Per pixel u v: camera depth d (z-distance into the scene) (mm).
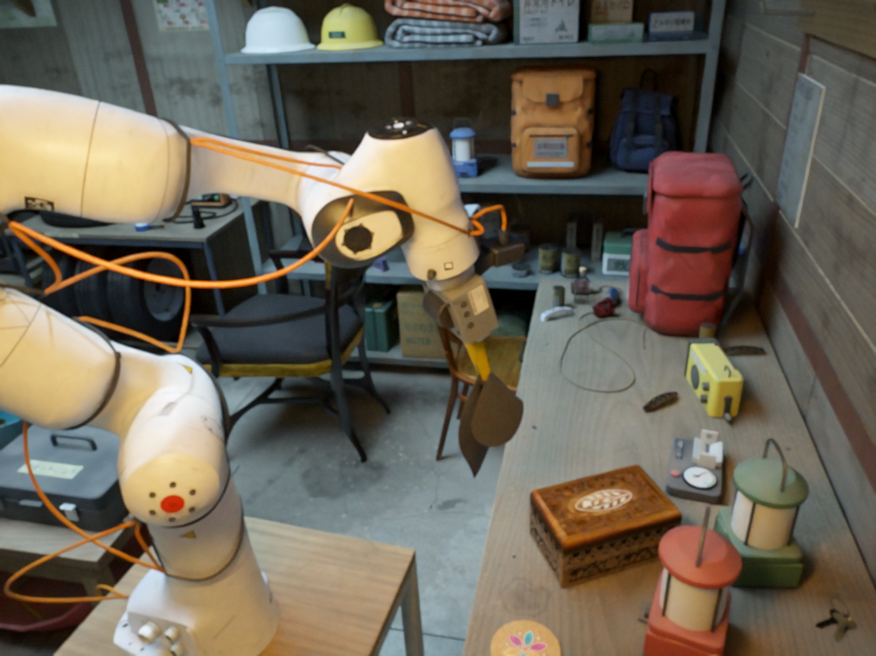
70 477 1680
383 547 1075
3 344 652
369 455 2621
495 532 1146
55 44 3206
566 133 2495
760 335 1690
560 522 1034
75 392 690
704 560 845
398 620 1952
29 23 3179
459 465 2544
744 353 1618
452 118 2984
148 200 646
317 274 2945
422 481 2475
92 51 3184
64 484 1658
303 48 2618
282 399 2609
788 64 1668
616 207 3017
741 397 1459
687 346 1659
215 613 865
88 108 619
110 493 1650
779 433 1345
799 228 1504
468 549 2177
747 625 966
